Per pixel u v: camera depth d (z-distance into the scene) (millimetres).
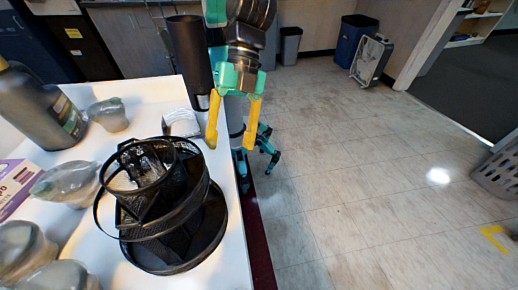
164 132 639
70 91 749
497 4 3271
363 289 1012
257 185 1484
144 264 368
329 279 1044
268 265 1096
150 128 684
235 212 452
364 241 1179
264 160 1666
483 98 2287
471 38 3476
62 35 2295
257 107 421
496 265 1092
